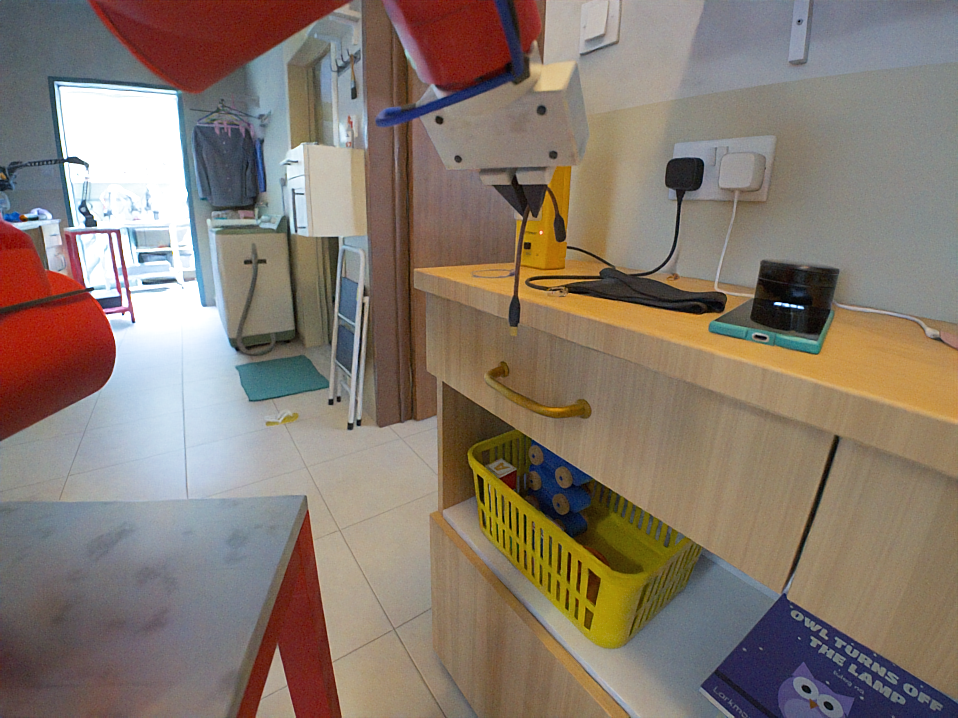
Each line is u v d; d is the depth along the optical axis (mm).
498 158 292
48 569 272
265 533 328
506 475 665
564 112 242
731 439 297
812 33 460
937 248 403
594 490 823
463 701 806
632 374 360
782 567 276
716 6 542
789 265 427
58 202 3172
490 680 663
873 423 210
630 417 368
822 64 459
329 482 1491
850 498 238
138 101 4844
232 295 2690
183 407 1992
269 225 2975
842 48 439
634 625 505
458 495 772
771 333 292
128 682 207
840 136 458
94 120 4629
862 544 235
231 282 2668
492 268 653
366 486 1479
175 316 3658
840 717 363
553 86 235
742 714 375
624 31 662
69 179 3249
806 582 264
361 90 1560
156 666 218
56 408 291
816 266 414
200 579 280
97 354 310
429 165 1677
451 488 758
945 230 395
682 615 553
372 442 1765
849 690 388
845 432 222
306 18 188
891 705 367
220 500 363
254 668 244
